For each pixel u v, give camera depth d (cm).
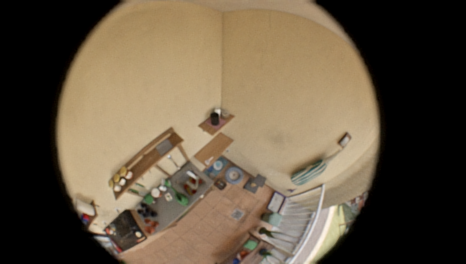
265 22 31.4
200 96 90.3
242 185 176.2
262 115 94.2
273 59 52.4
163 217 69.5
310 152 69.7
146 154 63.1
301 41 25.9
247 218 126.5
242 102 102.1
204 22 40.3
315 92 42.5
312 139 62.8
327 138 48.1
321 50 18.1
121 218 38.4
